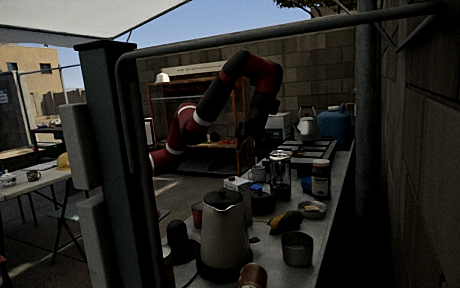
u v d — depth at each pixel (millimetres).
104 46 467
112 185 528
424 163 461
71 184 2245
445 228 324
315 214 1101
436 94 418
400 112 869
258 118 989
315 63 3841
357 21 303
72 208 2531
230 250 792
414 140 585
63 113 504
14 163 6039
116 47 490
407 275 648
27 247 2846
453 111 311
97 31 4741
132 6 4085
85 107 511
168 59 4898
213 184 4224
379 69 3520
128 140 497
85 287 2182
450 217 305
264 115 995
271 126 3882
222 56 4432
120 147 499
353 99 3726
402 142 816
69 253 2675
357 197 1029
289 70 4018
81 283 2232
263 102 989
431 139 411
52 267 2475
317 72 3854
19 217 3595
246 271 722
